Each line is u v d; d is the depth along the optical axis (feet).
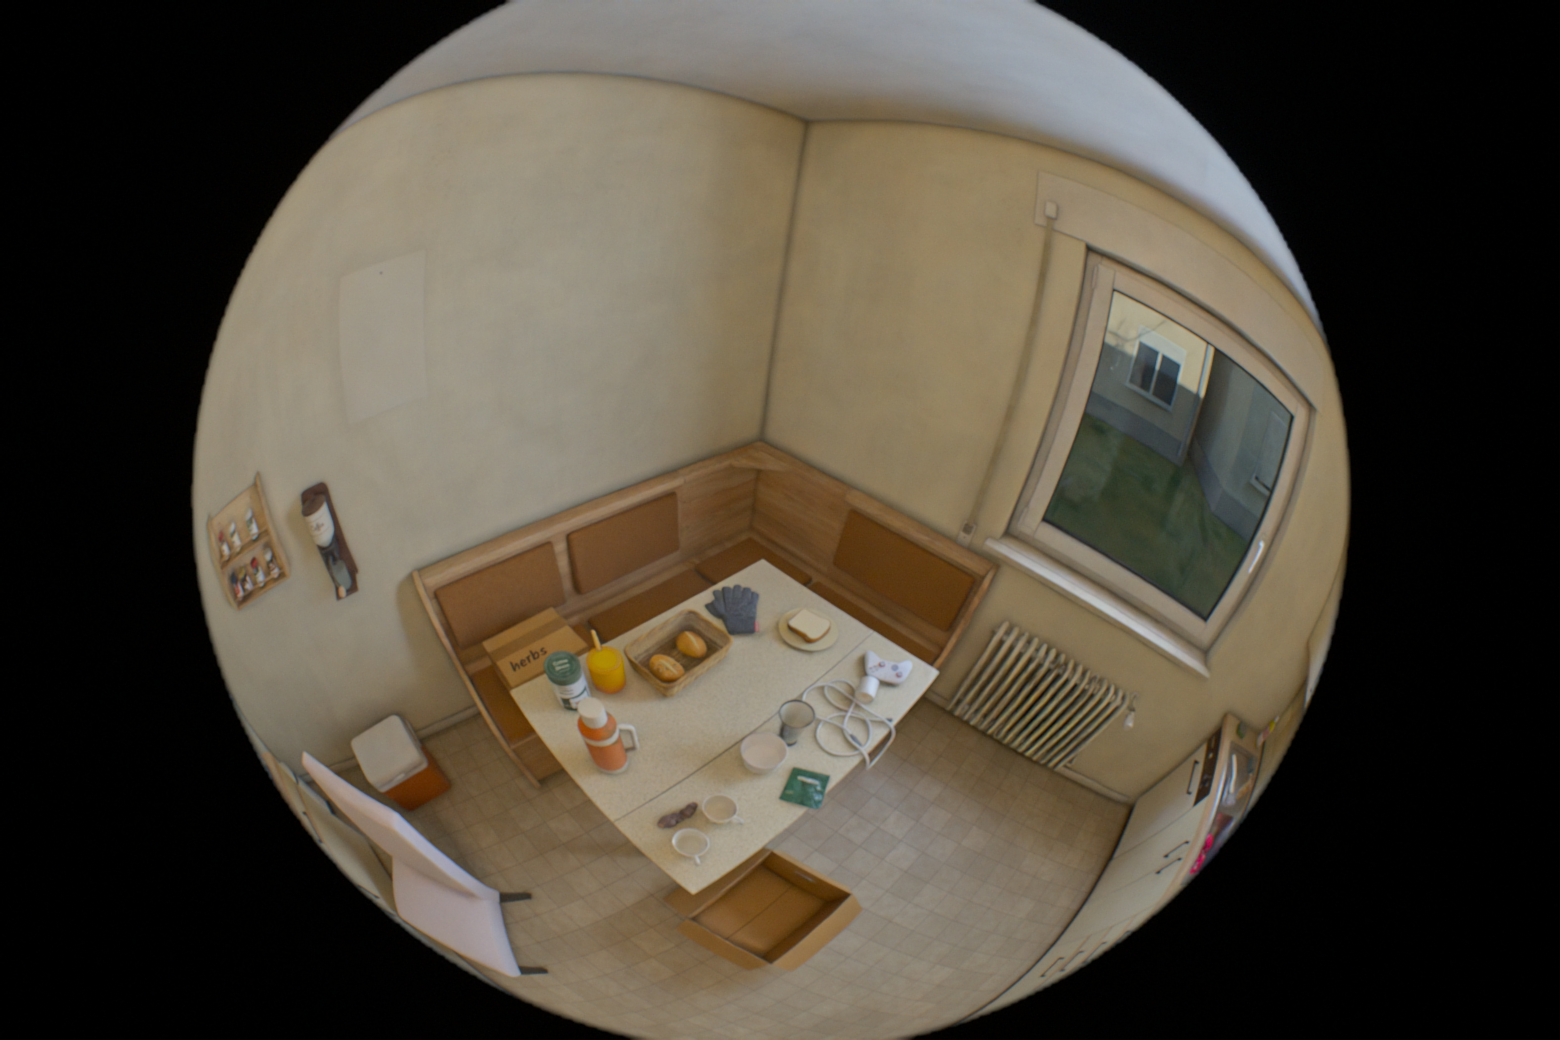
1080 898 2.818
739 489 7.501
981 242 4.246
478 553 4.453
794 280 6.177
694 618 4.639
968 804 5.133
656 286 4.899
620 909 3.290
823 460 6.977
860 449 6.470
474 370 3.758
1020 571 5.334
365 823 1.343
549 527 5.056
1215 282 2.259
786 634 4.796
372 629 3.646
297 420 2.211
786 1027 1.424
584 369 4.774
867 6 1.161
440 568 4.113
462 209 2.707
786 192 5.410
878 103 3.486
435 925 1.026
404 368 3.111
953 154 3.874
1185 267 2.520
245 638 1.584
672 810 2.951
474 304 3.404
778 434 7.404
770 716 3.931
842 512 6.756
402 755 3.377
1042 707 5.251
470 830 3.590
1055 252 3.688
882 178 4.644
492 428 4.219
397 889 1.202
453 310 3.256
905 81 2.591
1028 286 4.102
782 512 7.576
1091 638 4.764
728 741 3.641
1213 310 2.485
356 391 2.747
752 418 7.304
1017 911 3.089
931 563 5.899
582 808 4.589
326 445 2.633
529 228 3.388
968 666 6.299
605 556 5.843
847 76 2.779
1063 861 3.738
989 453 5.191
